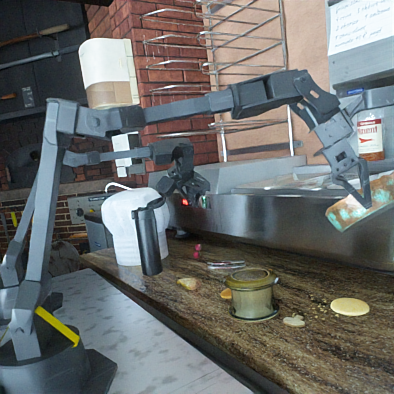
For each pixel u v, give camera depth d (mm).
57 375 515
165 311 889
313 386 526
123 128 482
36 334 510
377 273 915
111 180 2265
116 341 702
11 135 2617
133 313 823
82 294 992
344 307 735
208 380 544
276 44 1418
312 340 647
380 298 776
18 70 2229
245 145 1740
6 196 2516
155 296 953
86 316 840
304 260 1088
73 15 2058
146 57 1662
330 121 537
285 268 1040
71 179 2535
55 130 468
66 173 2536
